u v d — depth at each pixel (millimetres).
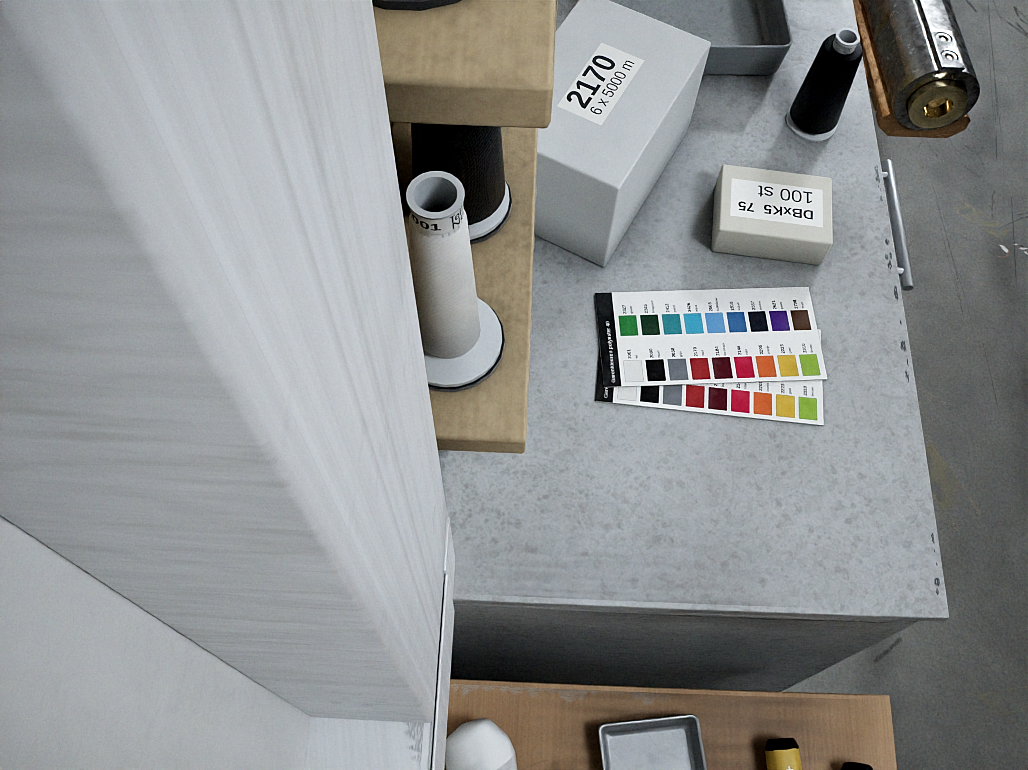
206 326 104
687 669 1079
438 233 391
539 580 810
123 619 232
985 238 2173
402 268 272
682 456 860
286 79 132
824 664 1021
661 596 806
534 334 911
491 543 823
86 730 213
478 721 812
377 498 242
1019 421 1976
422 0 259
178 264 94
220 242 106
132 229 86
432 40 257
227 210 108
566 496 842
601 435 867
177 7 89
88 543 185
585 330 913
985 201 2218
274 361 133
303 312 149
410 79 252
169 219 90
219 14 102
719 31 1079
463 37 258
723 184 940
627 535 828
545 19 261
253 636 269
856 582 813
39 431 132
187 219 95
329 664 309
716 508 840
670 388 887
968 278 2125
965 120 1958
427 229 389
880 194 989
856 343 913
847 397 888
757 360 899
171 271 93
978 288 2114
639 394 884
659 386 888
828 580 814
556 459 857
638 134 854
